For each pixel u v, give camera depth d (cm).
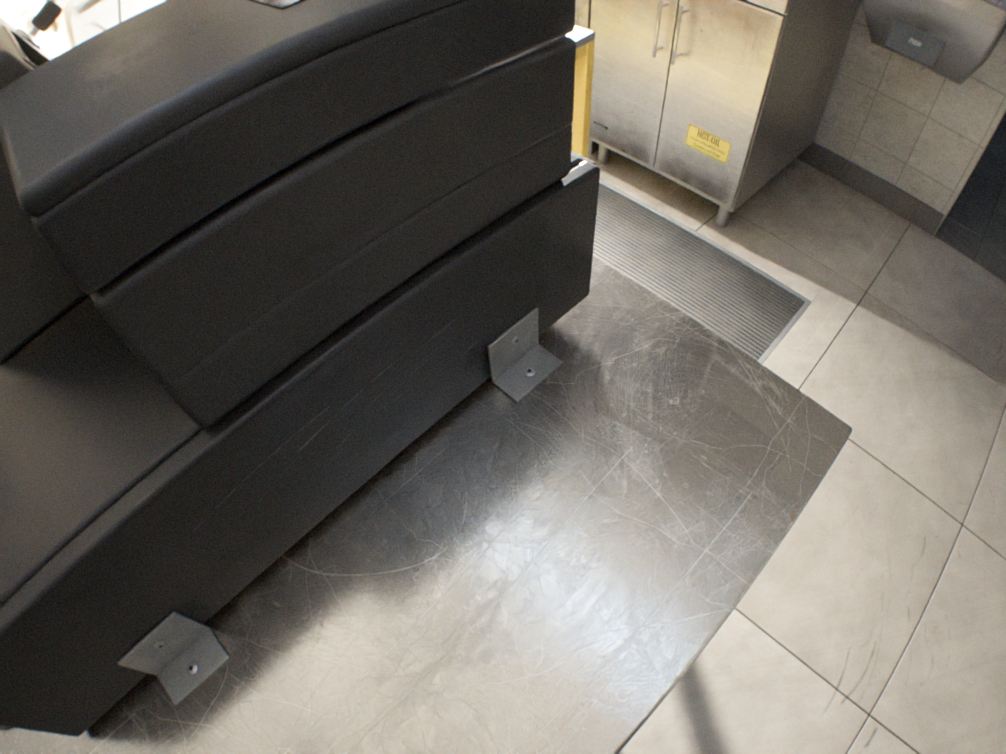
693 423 32.3
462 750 23.0
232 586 25.5
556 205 27.8
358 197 19.0
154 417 20.4
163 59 13.8
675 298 159.8
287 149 15.7
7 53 15.2
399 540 28.6
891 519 121.4
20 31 25.6
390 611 26.6
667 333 36.0
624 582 27.3
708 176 161.7
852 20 148.5
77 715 20.6
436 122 19.5
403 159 19.4
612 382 33.9
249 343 19.0
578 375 34.2
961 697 97.3
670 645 25.6
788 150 174.2
